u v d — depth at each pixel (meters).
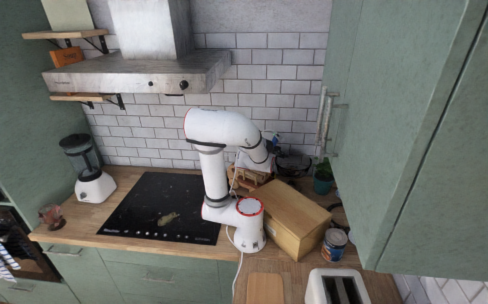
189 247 1.094
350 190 0.487
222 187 0.964
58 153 1.323
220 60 0.995
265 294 0.896
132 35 0.977
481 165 0.278
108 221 1.230
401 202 0.321
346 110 0.539
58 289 1.463
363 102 0.437
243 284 0.943
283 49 1.166
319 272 0.779
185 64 0.924
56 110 1.298
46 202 1.265
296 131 1.381
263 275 0.960
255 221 0.989
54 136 1.294
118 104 1.428
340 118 0.586
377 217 0.358
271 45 1.161
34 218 1.204
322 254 1.043
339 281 0.751
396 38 0.325
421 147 0.277
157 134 1.504
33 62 1.161
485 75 0.230
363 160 0.425
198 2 1.109
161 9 0.915
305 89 1.251
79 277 1.354
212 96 1.332
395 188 0.311
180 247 1.095
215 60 0.980
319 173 1.317
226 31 1.158
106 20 1.197
